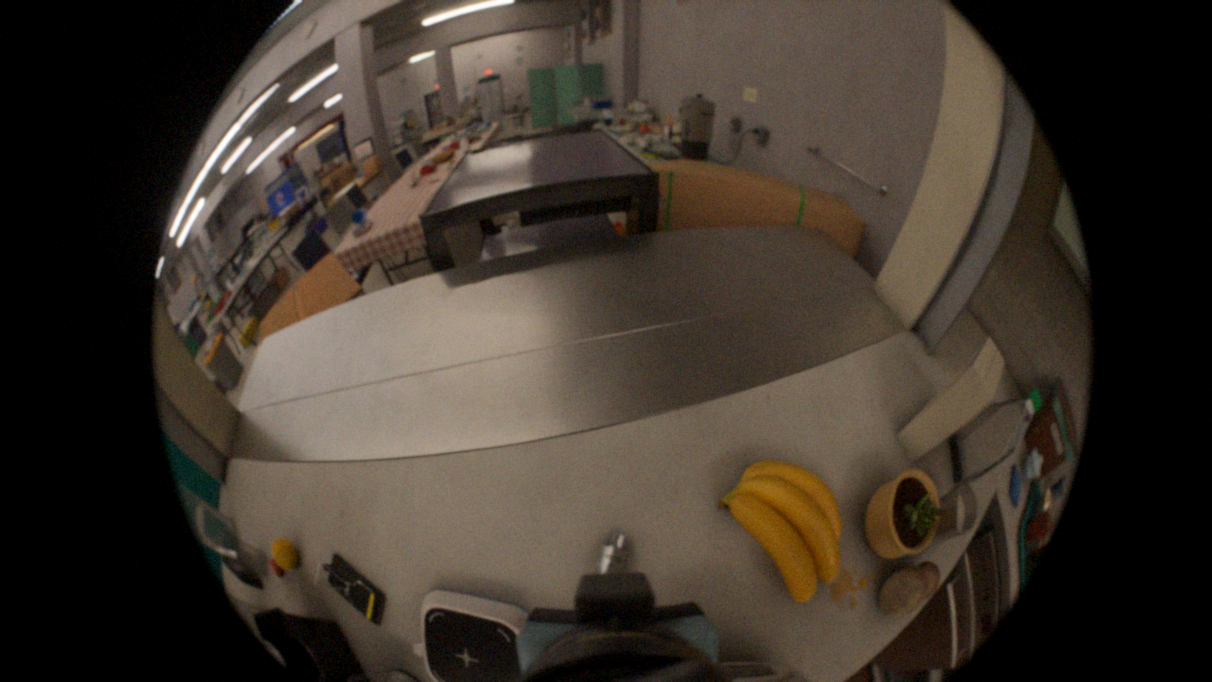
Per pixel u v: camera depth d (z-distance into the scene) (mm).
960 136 198
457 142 2547
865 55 565
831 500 245
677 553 282
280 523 197
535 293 560
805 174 1346
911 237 443
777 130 1408
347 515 261
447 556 261
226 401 251
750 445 368
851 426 373
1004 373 397
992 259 238
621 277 589
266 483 232
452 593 221
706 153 1705
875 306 560
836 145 1047
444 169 1890
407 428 370
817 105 1029
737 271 612
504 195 583
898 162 743
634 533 300
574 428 387
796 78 1051
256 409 328
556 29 7847
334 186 3911
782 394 417
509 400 412
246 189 5048
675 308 534
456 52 7269
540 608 105
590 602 86
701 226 1038
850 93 792
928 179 338
